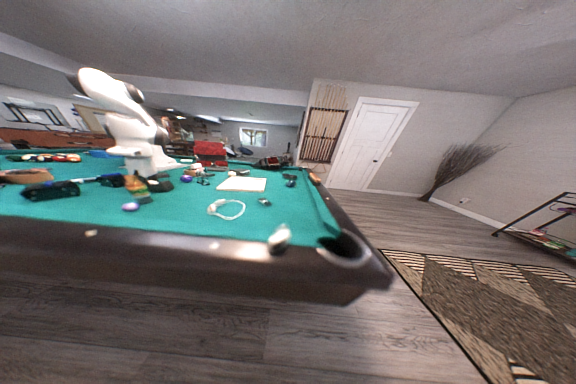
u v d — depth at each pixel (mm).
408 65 1349
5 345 472
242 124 6141
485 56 1144
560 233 1341
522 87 1530
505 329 654
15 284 649
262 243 293
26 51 1593
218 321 587
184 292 684
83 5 1031
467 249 1243
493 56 1136
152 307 613
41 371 429
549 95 1533
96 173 719
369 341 571
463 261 1078
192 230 312
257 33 1135
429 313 696
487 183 1886
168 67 1862
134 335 524
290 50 1299
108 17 1120
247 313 624
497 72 1325
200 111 3743
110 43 1460
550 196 1425
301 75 1733
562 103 1449
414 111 1915
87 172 721
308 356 514
